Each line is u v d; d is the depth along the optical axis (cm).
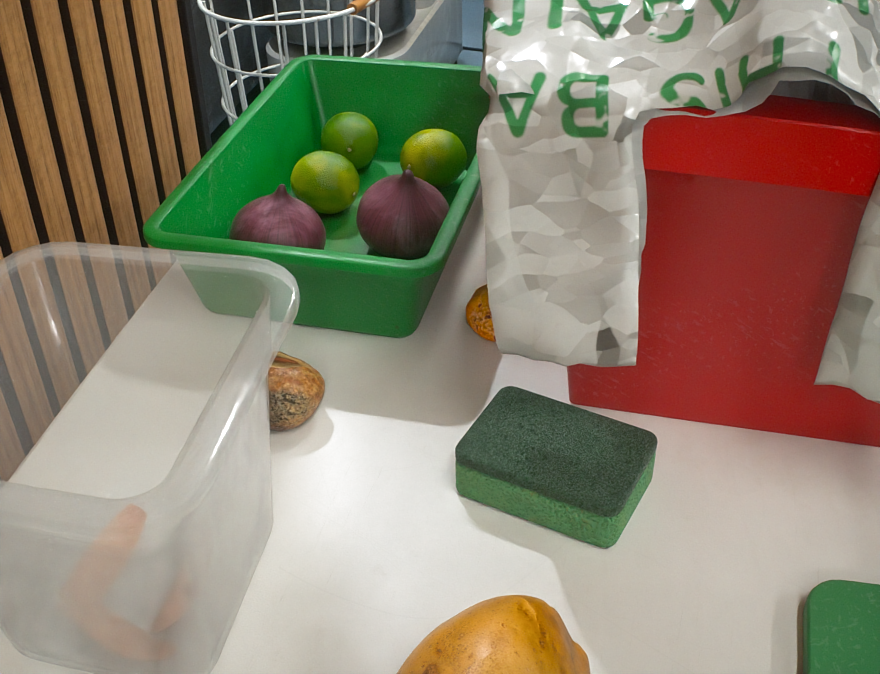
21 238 69.8
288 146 84.5
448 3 262.3
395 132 88.5
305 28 221.0
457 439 61.5
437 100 86.3
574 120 45.7
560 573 53.4
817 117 44.9
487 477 55.9
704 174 47.3
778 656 48.7
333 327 69.5
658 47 47.1
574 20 47.3
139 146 83.9
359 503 57.7
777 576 52.6
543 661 41.3
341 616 51.7
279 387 60.8
